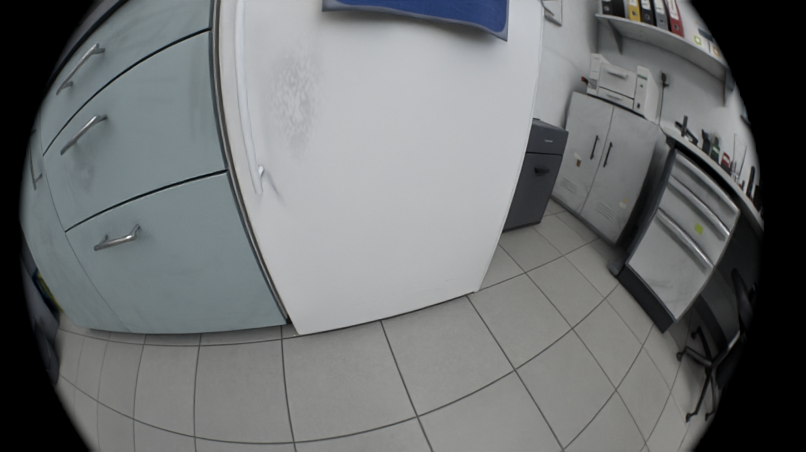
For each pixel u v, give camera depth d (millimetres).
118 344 351
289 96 260
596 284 745
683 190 345
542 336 589
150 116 182
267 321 487
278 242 380
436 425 410
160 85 166
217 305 412
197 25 146
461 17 231
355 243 437
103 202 186
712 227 212
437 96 324
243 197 317
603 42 792
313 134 302
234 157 278
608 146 857
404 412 439
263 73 229
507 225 1002
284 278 429
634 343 472
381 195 396
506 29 257
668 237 454
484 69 314
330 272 458
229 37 179
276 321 496
